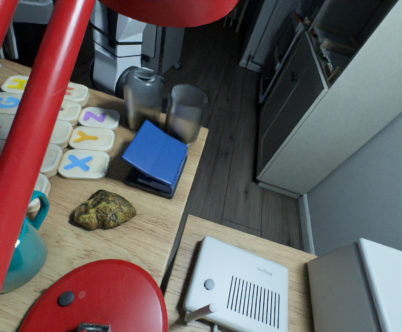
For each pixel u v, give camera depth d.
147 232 0.361
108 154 0.440
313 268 0.469
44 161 0.377
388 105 0.899
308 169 1.249
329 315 0.389
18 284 0.267
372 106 0.916
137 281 0.297
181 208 0.404
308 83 1.106
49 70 0.051
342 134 1.041
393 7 0.682
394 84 0.838
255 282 0.414
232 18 3.412
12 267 0.235
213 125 1.763
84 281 0.282
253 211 1.327
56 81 0.052
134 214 0.361
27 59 1.713
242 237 0.506
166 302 0.389
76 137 0.435
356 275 0.363
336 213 1.106
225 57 2.665
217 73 2.349
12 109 0.428
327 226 1.139
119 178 0.412
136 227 0.362
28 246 0.247
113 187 0.397
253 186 1.455
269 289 0.412
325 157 1.161
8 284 0.252
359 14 1.310
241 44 3.082
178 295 0.401
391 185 0.862
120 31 0.626
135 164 0.363
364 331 0.321
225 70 2.442
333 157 1.150
